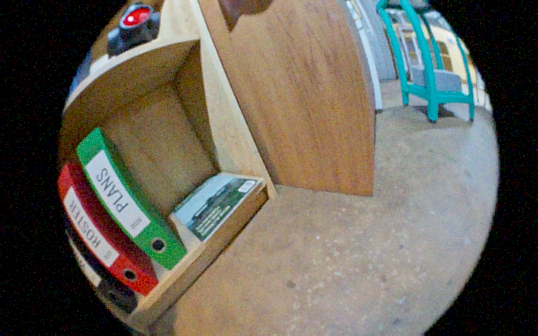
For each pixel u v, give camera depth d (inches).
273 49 9.69
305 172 15.79
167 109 16.00
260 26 8.77
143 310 4.72
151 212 9.21
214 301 8.43
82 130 5.53
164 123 15.94
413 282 4.89
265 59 10.60
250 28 9.22
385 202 11.32
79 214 2.85
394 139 18.70
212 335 5.56
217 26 10.26
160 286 7.02
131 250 7.26
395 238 8.25
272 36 8.98
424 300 3.22
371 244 8.90
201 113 16.11
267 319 6.66
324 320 5.67
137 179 13.45
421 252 6.15
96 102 5.40
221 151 18.40
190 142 19.19
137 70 7.49
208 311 7.58
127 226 6.27
